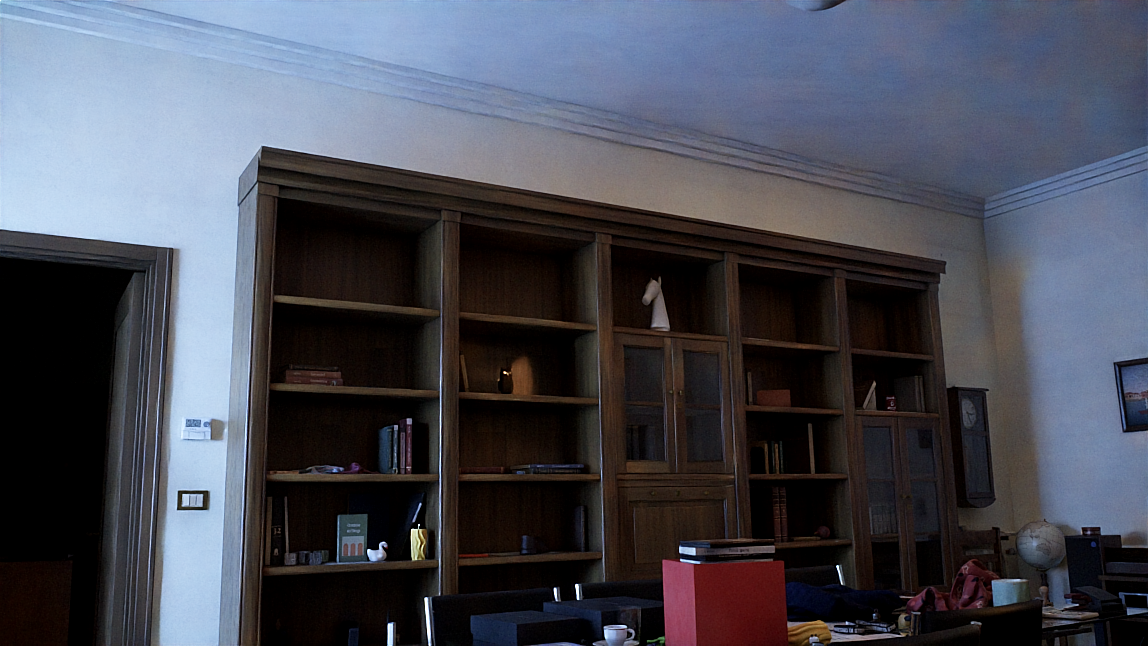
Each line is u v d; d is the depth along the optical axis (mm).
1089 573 5416
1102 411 6013
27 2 3791
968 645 2035
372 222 4281
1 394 7856
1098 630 5426
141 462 3781
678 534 4632
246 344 3781
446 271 4221
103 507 4441
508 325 4416
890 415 5532
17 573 5168
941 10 4149
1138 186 5927
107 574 4099
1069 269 6285
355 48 4397
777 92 4965
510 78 4744
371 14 4096
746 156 5684
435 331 4217
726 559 2275
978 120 5375
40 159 3782
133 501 3771
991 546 6320
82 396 8168
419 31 4254
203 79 4175
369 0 3982
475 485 4485
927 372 5847
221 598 3819
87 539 7110
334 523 4117
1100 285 6092
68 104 3871
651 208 5335
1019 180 6412
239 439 3753
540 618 2611
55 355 8114
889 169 6156
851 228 6151
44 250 3732
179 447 3865
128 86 4006
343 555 3853
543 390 4761
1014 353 6588
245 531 3601
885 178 6258
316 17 4109
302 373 3936
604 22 4209
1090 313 6135
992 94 5028
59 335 8157
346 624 3992
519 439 4646
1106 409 5992
